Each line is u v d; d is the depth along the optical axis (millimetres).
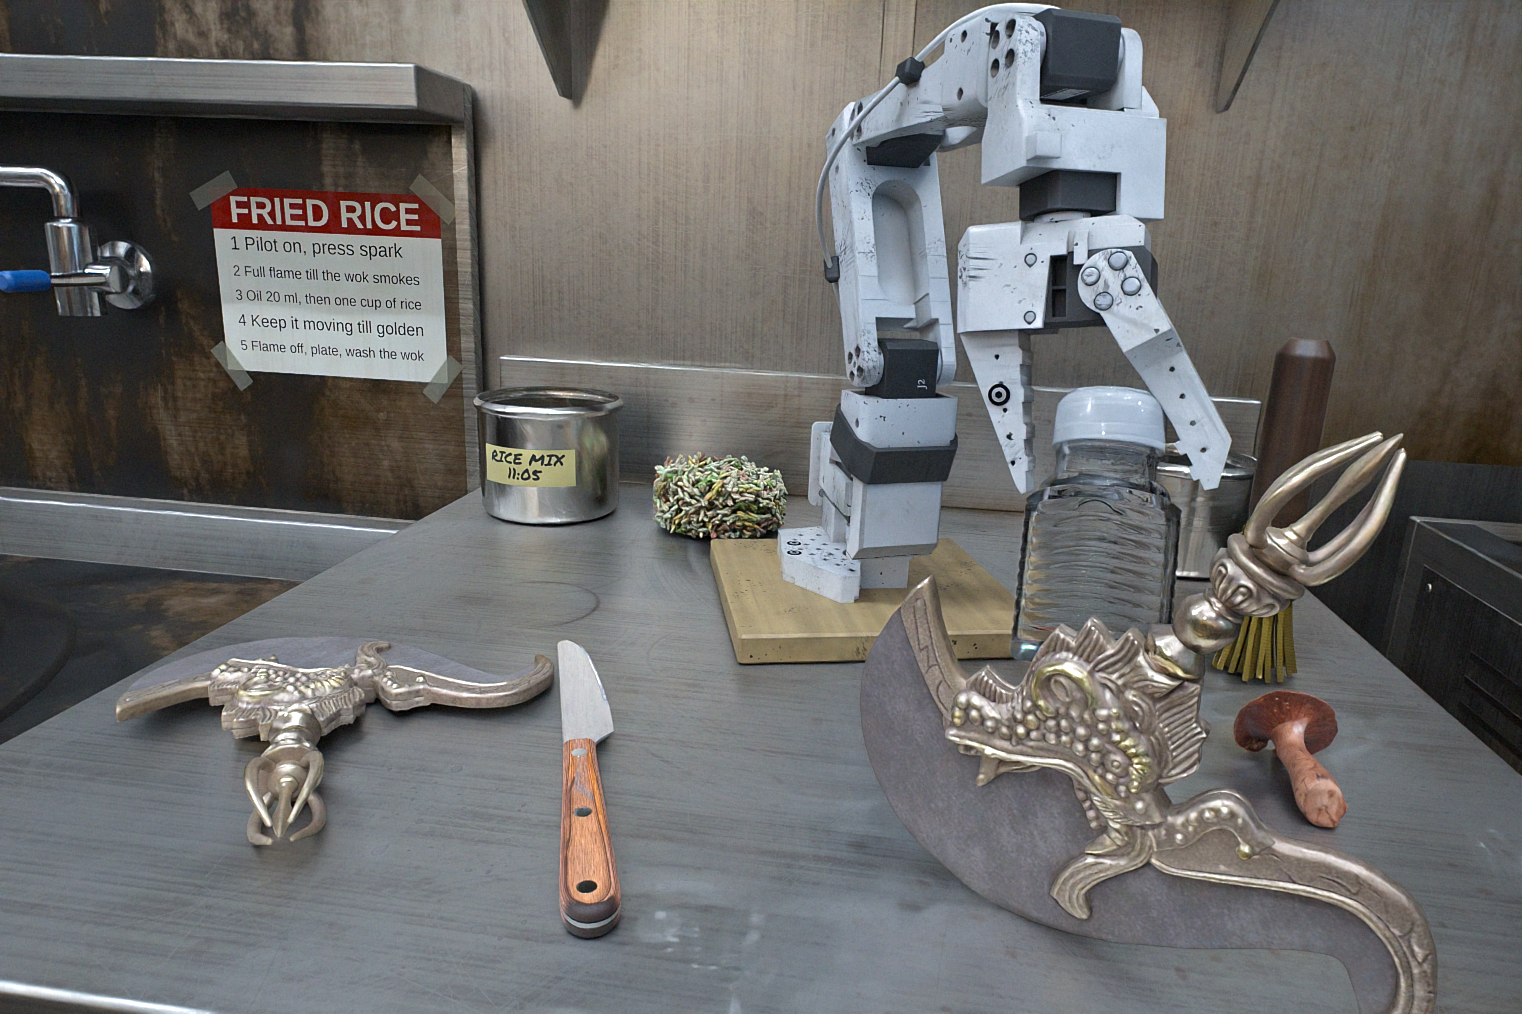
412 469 847
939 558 602
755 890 312
